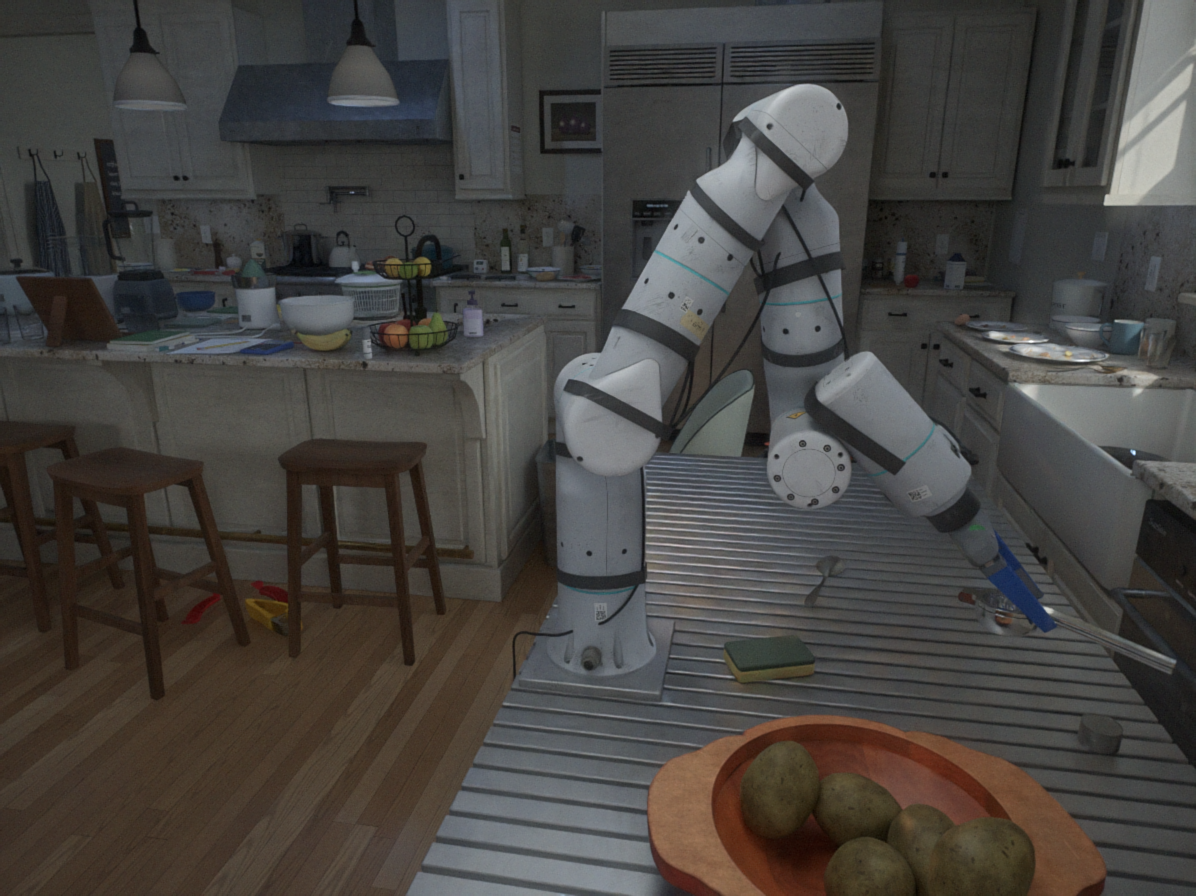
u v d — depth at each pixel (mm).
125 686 2420
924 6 4445
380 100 2667
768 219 936
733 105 4114
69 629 2468
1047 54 3968
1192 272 2528
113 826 1884
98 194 6871
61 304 2680
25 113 6241
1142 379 2247
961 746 868
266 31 5101
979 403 2633
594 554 1076
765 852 798
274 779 2035
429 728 2229
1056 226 3735
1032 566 1479
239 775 2049
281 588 2990
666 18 4142
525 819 882
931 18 4152
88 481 2278
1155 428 2271
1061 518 1866
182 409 2931
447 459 2805
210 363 2544
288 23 5063
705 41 4141
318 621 2787
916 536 1609
